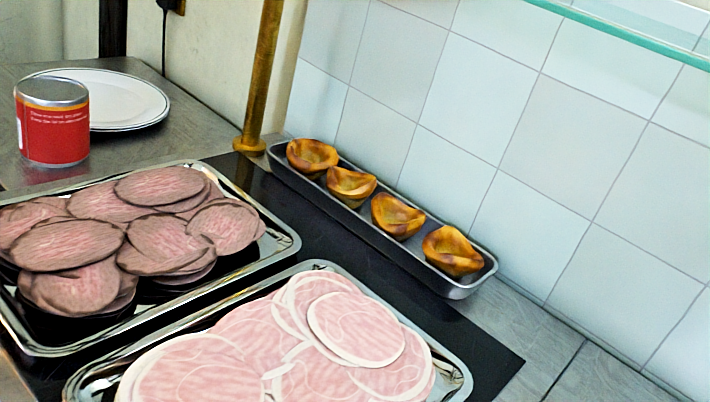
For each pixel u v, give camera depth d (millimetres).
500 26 741
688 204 653
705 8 601
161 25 1255
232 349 539
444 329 694
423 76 839
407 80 859
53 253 582
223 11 1107
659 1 618
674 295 690
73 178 770
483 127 797
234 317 574
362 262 768
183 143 1029
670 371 718
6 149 871
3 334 527
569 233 756
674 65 625
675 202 662
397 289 738
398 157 910
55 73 1092
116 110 1046
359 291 662
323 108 988
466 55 784
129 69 1244
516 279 829
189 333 573
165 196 719
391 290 733
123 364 521
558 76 710
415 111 865
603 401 668
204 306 623
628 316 735
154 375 491
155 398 471
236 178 868
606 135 692
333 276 673
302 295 629
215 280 653
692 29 605
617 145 686
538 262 798
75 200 670
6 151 867
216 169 875
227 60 1139
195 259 638
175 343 527
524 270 816
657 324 713
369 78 905
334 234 808
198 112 1152
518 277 826
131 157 944
